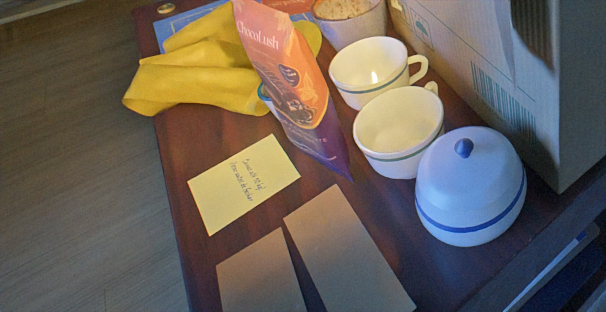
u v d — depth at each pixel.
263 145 0.453
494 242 0.364
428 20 0.483
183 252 0.366
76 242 1.044
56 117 1.374
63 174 1.201
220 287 0.342
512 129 0.420
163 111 0.498
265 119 0.483
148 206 1.113
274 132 0.467
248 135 0.465
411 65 0.551
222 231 0.380
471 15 0.389
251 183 0.416
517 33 0.336
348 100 0.455
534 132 0.383
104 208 1.114
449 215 0.318
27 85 1.499
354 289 0.337
